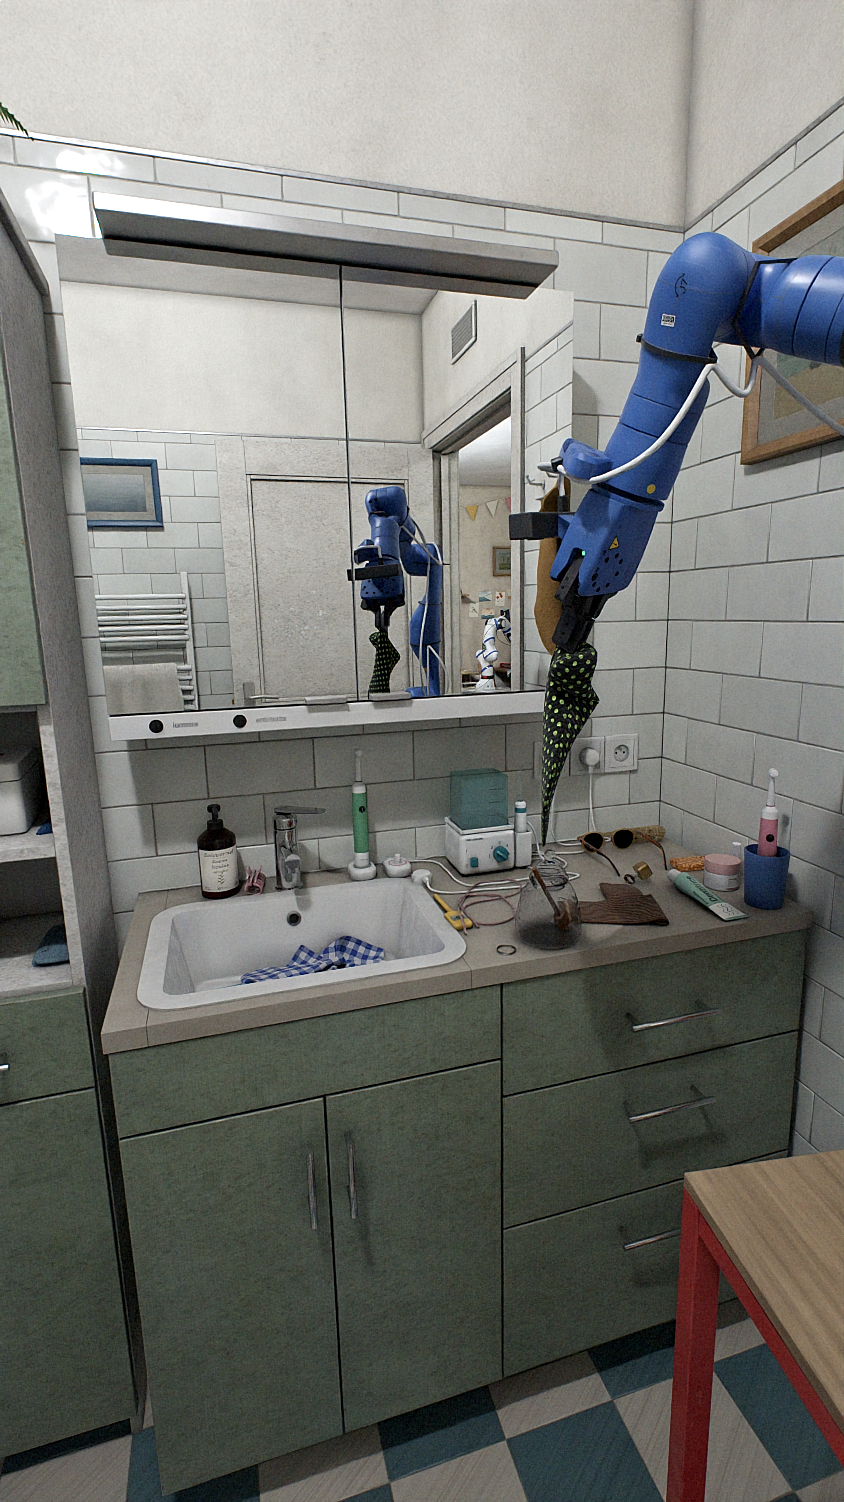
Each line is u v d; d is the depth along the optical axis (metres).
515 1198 1.134
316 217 1.224
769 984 1.206
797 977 1.222
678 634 1.531
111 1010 0.944
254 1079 0.966
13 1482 1.151
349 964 1.246
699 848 1.519
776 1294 0.587
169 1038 0.919
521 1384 1.279
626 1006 1.128
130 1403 1.179
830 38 1.070
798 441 1.152
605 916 1.183
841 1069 1.199
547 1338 1.207
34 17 1.068
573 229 1.353
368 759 1.426
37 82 1.083
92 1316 1.132
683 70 1.357
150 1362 0.999
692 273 0.577
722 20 1.275
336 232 1.026
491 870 1.392
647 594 1.538
